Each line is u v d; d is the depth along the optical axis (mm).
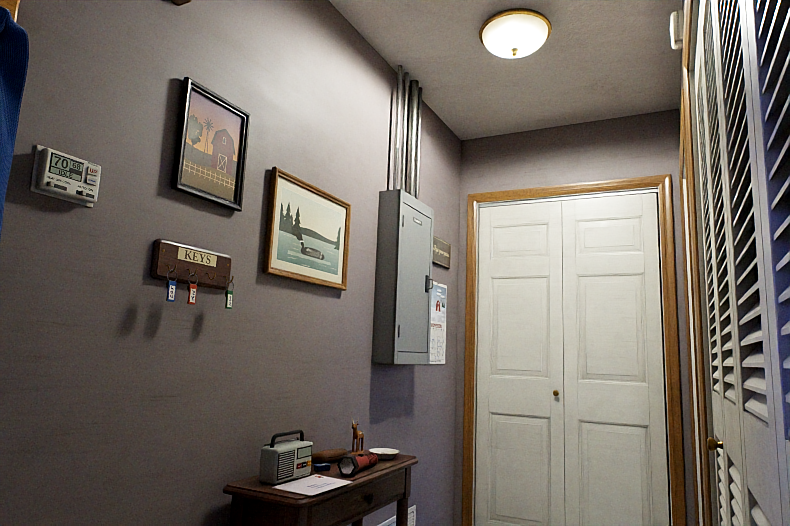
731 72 844
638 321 2771
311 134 1935
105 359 1199
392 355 2219
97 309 1187
